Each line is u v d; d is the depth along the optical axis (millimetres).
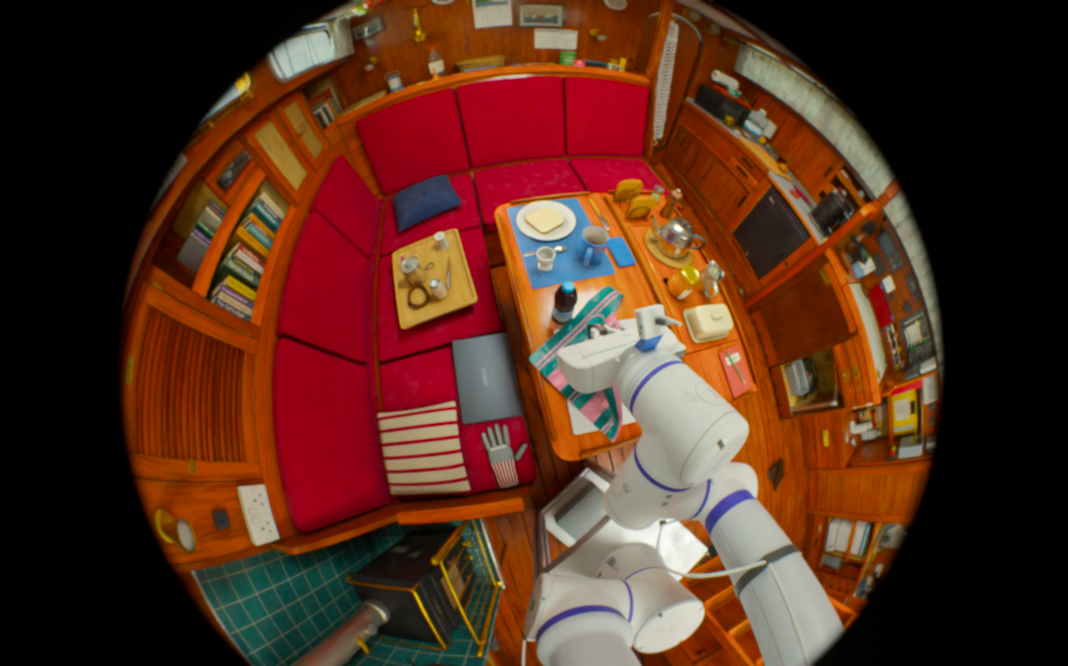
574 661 167
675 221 640
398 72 643
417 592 411
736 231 1352
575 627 237
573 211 789
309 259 652
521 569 1164
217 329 296
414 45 472
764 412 1332
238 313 390
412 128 894
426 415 847
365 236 1042
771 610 80
